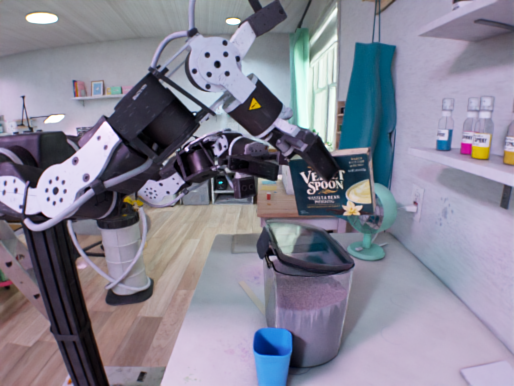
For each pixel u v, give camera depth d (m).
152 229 3.244
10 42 3.419
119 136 0.300
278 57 4.113
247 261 0.912
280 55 4.105
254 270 0.859
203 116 0.322
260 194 1.869
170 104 0.300
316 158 0.347
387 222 0.853
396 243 1.022
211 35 4.035
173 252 2.690
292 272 0.582
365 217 0.897
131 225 1.880
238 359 0.537
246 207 3.988
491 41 0.562
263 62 4.133
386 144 1.144
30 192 0.303
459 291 0.703
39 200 0.293
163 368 0.877
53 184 0.292
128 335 1.631
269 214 1.509
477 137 0.493
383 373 0.491
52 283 0.551
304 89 3.046
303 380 0.487
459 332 0.573
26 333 1.570
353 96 1.116
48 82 4.198
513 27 0.454
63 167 0.291
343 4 1.673
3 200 0.311
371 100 1.074
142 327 1.704
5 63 4.099
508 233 0.545
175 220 3.519
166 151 0.314
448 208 0.762
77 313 0.596
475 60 0.624
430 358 0.514
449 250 0.754
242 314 0.667
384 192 0.860
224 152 0.585
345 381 0.480
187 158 0.624
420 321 0.620
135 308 1.882
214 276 0.829
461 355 0.511
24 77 4.169
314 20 2.536
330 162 0.366
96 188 0.275
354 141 1.161
